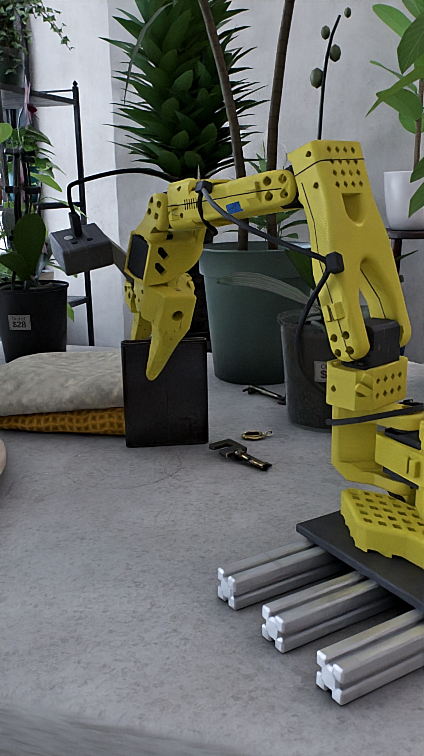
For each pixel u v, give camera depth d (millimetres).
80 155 2629
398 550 424
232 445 667
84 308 3335
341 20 2391
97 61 3018
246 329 875
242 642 394
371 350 458
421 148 2416
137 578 460
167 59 1592
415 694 351
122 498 579
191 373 677
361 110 2443
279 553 448
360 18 2372
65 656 385
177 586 450
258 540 507
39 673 372
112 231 3194
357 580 418
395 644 357
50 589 449
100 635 402
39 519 545
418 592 391
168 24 1600
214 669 372
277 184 477
